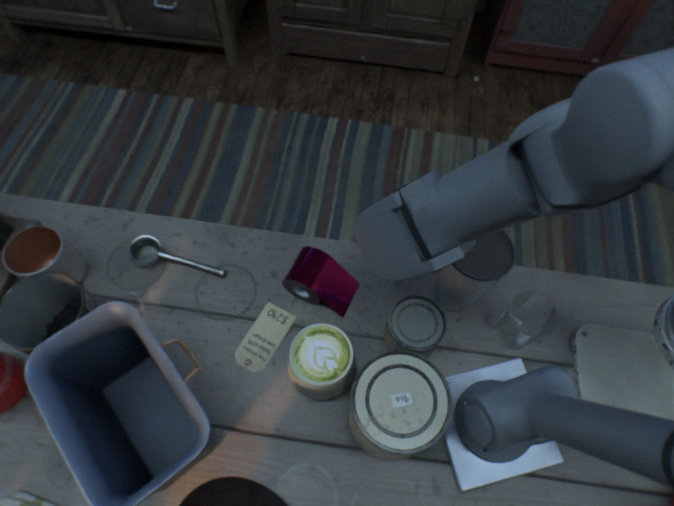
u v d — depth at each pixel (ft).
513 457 1.900
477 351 2.185
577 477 1.939
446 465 1.946
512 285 2.349
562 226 5.561
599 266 5.320
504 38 6.297
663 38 5.985
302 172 5.815
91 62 6.651
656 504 1.898
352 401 1.669
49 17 6.273
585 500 1.898
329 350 1.935
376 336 2.205
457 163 5.961
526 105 6.513
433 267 1.401
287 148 5.988
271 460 1.935
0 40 6.813
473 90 6.617
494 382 2.034
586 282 2.370
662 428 1.024
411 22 6.006
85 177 5.681
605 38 6.147
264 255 2.386
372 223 1.508
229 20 6.055
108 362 1.925
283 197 5.630
